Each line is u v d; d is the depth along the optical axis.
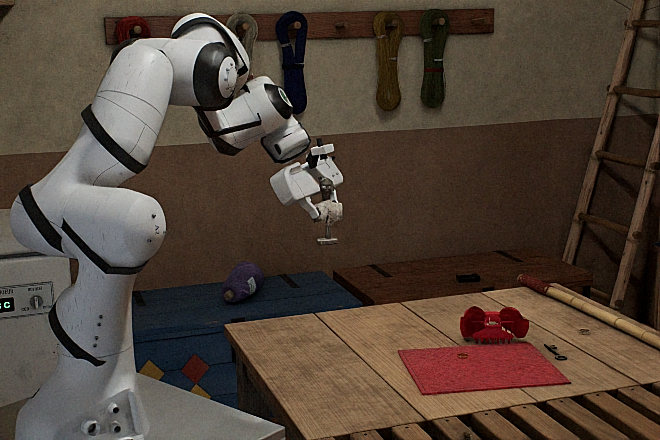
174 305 3.393
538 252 4.012
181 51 1.530
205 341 3.224
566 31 4.102
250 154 3.758
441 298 2.223
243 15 3.545
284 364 1.826
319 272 3.782
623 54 4.108
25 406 1.399
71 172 1.392
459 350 1.868
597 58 4.177
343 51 3.798
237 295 3.364
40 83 3.454
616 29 4.178
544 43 4.079
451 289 3.508
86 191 1.365
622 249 4.419
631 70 4.244
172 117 3.631
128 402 1.415
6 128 3.447
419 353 1.857
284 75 3.672
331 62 3.790
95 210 1.330
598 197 4.321
